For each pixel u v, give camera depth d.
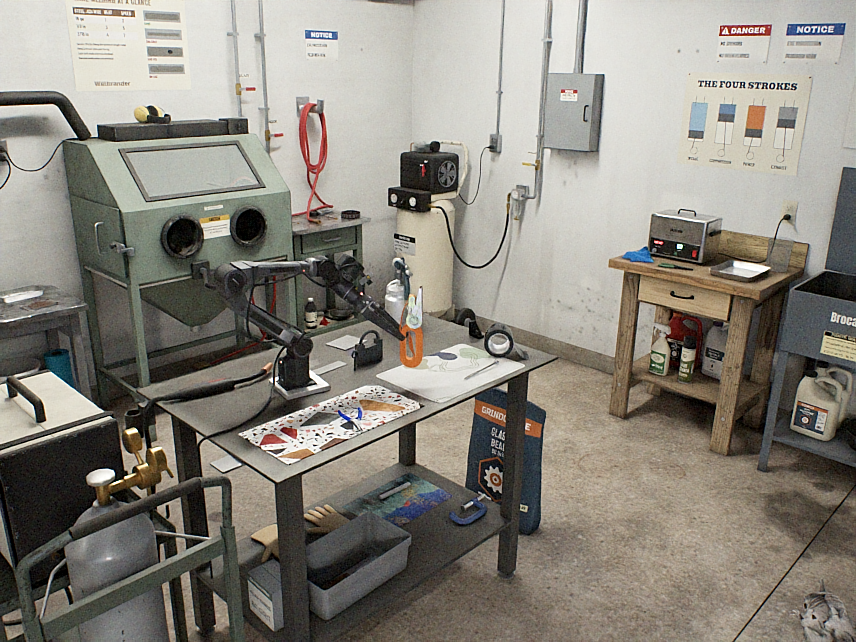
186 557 1.529
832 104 3.311
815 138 3.393
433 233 4.687
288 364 2.079
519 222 4.705
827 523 3.014
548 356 2.406
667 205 3.980
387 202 5.174
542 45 4.291
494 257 4.736
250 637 2.369
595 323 4.478
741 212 3.711
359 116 4.809
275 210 3.776
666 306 3.576
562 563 2.752
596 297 4.431
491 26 4.509
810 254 3.526
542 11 4.239
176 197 3.395
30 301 3.392
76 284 3.746
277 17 4.204
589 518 3.031
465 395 2.111
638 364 3.974
